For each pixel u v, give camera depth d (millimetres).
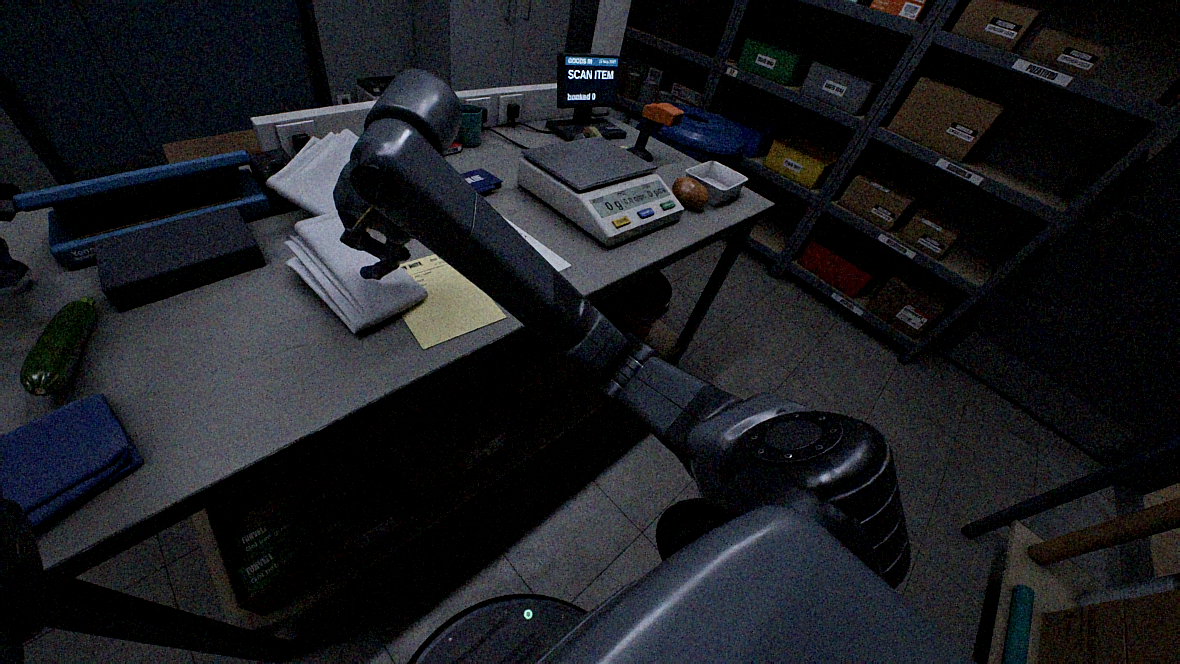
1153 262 1503
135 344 525
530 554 1236
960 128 1603
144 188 606
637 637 126
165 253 589
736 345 2029
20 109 1512
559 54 1115
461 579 1158
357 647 1004
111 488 403
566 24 2508
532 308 478
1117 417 1774
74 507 383
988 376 2129
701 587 139
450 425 1014
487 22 2181
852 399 1907
